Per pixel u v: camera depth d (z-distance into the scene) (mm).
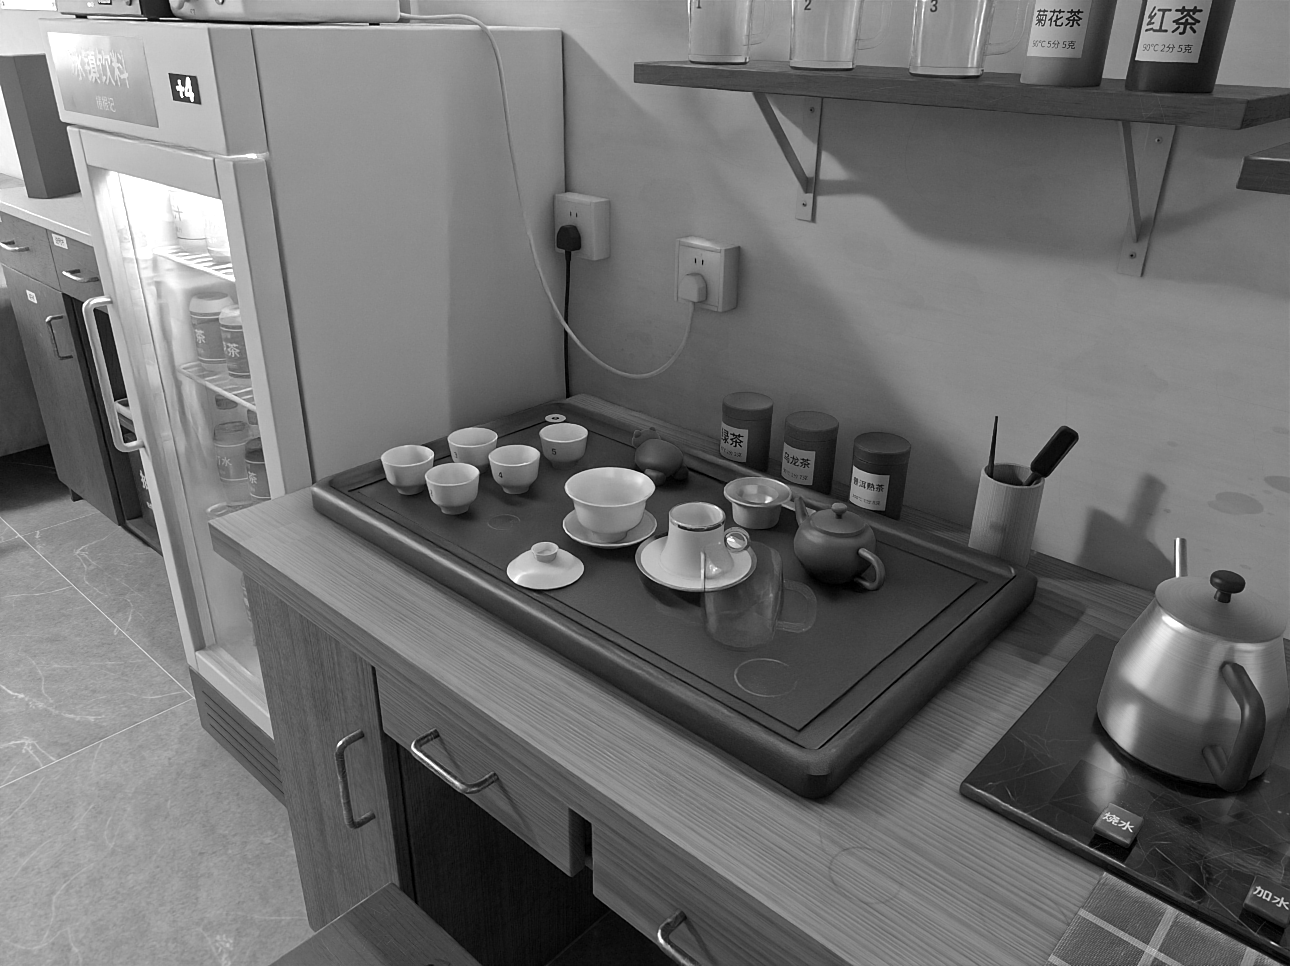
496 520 1125
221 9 1158
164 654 2128
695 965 734
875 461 1147
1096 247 1015
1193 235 952
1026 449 1135
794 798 767
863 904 677
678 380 1473
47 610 2273
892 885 692
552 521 1125
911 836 734
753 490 1149
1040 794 759
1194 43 754
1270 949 640
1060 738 819
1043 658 942
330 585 1037
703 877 713
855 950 643
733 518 1141
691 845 722
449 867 1217
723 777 787
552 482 1219
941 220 1118
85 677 2050
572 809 807
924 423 1214
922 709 869
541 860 1361
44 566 2451
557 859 888
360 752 1116
